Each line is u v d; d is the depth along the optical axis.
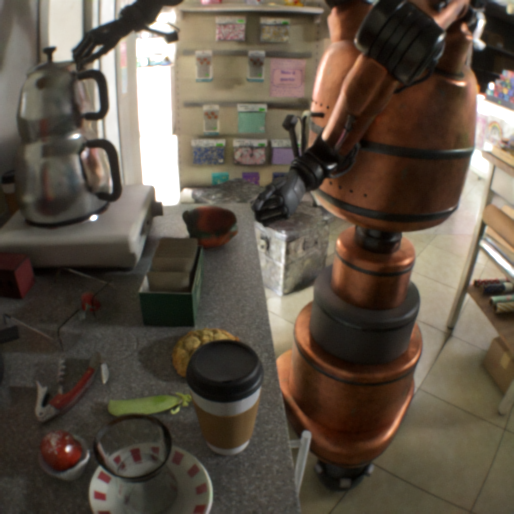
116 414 0.393
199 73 2.529
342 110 0.566
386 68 0.460
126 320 0.538
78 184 0.605
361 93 0.505
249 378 0.314
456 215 3.241
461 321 1.998
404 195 0.778
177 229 0.779
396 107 0.700
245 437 0.353
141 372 0.456
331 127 0.631
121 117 1.960
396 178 0.761
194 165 2.982
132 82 2.211
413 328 1.090
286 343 1.856
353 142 0.643
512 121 3.401
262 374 0.331
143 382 0.443
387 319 0.982
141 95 4.870
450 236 2.881
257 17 2.499
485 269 2.472
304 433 0.487
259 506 0.318
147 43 5.052
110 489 0.308
